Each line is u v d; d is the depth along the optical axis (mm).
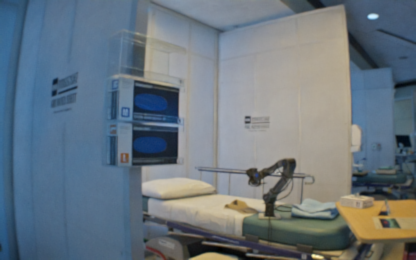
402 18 4402
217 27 4013
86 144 1182
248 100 3757
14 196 2039
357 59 5748
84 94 1216
